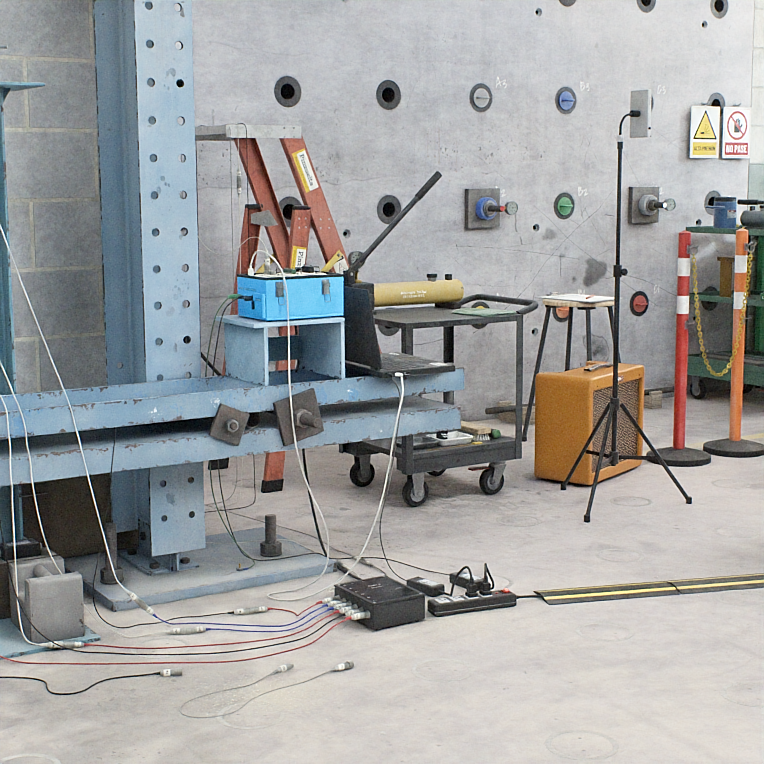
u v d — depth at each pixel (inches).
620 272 180.75
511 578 152.79
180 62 143.42
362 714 114.43
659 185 268.23
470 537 170.18
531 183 251.29
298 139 192.21
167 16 142.02
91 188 156.40
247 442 142.06
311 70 224.12
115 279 154.99
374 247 192.23
